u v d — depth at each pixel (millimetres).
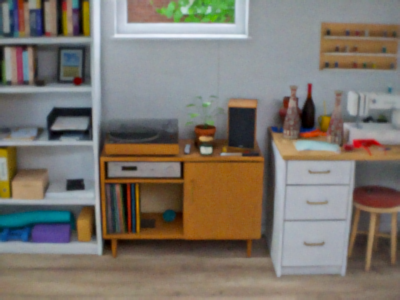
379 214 4265
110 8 4194
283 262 4029
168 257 4304
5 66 4046
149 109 4389
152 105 4382
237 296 3838
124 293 3855
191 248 4433
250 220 4169
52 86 4040
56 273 4068
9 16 3955
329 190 3905
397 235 4632
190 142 4350
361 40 4286
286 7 4224
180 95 4369
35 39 3911
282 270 4080
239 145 4194
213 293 3869
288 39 4284
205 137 4099
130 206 4252
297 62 4329
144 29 4328
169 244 4487
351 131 3986
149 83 4340
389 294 3847
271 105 4406
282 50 4303
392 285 3949
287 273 4087
